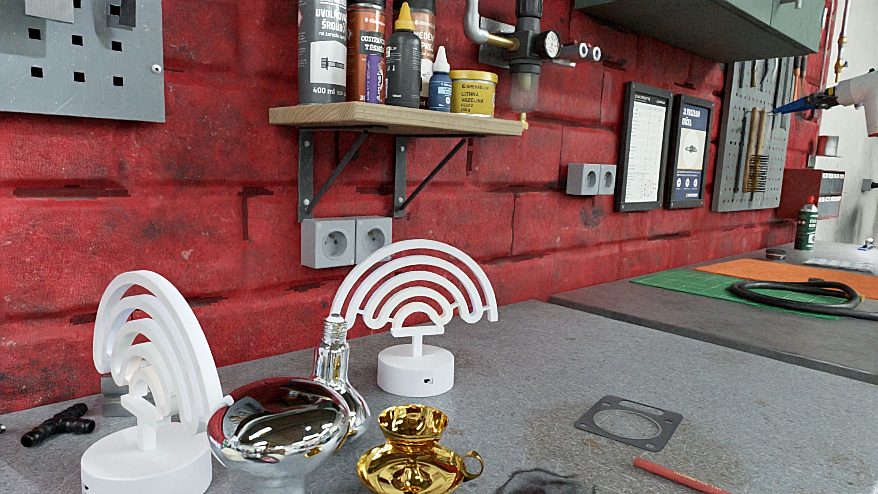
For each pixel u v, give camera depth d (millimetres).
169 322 444
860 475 564
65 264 658
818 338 1030
